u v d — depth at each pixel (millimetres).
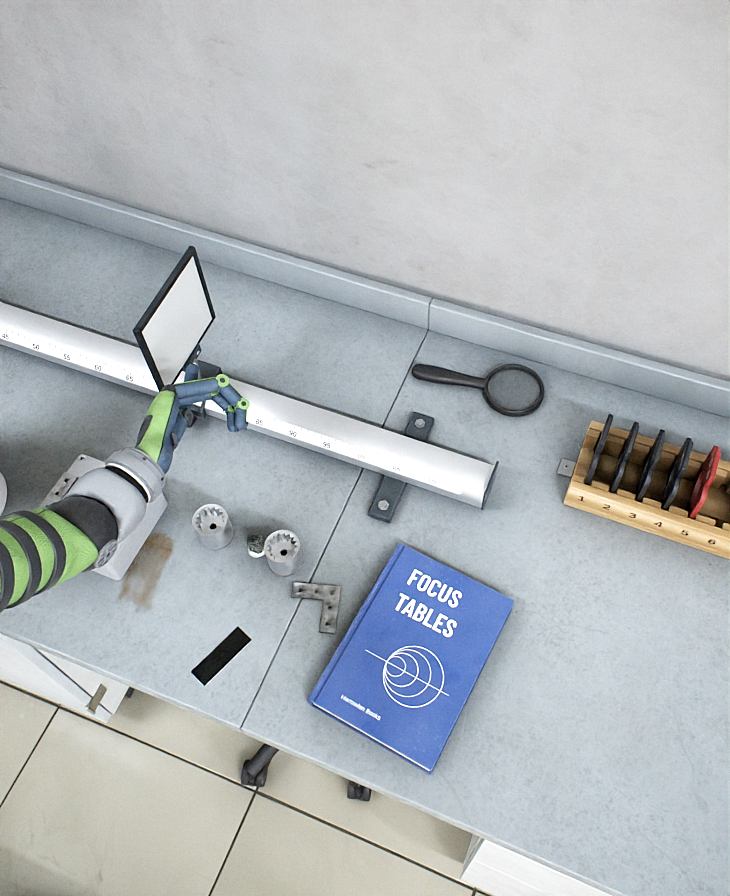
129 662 1086
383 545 1152
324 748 1027
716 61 856
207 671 1076
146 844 1768
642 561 1131
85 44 1161
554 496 1181
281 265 1338
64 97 1263
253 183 1253
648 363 1213
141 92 1193
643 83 902
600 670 1063
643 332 1197
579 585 1117
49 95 1272
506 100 979
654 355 1227
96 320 1356
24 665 1505
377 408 1261
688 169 964
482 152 1050
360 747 1027
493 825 982
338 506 1183
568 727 1031
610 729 1029
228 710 1053
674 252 1064
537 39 907
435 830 1763
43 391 1292
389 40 975
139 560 1153
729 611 1096
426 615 1072
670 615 1095
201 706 1056
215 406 1227
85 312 1364
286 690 1062
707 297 1103
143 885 1732
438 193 1130
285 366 1303
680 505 1156
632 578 1120
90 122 1285
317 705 1045
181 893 1723
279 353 1315
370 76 1024
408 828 1767
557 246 1127
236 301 1368
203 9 1040
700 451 1209
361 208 1208
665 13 837
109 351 1271
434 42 955
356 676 1037
